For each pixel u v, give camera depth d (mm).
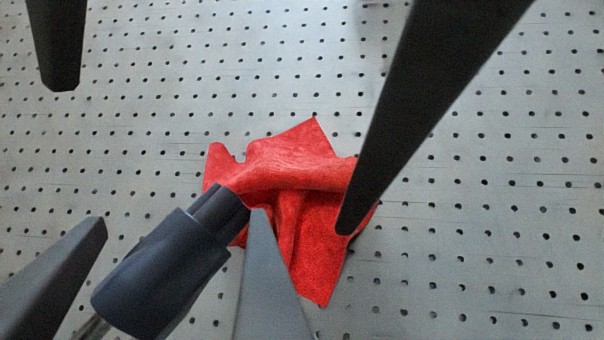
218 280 401
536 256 359
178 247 108
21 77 558
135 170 467
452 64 63
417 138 69
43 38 101
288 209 375
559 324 336
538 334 336
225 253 116
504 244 367
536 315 341
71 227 454
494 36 59
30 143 510
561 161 386
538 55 432
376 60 465
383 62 463
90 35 565
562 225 364
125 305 99
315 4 513
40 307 89
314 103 458
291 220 373
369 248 387
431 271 369
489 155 400
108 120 502
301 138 440
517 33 446
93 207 458
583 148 387
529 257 359
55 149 502
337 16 500
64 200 469
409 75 66
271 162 386
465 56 61
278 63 488
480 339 342
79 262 105
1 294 88
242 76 491
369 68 463
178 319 116
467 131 414
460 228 379
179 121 482
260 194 406
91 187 469
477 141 408
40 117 524
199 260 111
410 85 67
